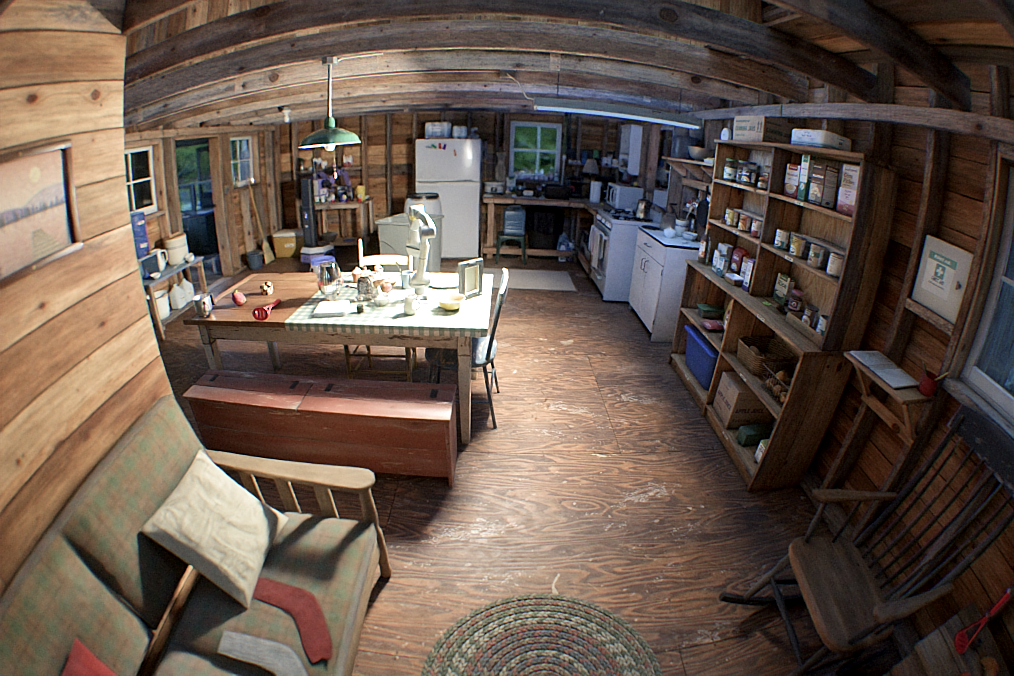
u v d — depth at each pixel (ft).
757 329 7.868
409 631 4.345
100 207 2.727
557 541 5.825
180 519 3.004
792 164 6.402
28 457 1.818
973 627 1.688
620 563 5.425
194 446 3.818
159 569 2.753
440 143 16.810
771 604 4.385
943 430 3.689
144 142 9.767
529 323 13.052
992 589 1.947
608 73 7.760
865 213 4.425
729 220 8.422
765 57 4.193
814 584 3.219
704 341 9.235
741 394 7.454
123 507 2.586
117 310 3.164
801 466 6.393
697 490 6.724
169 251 11.598
